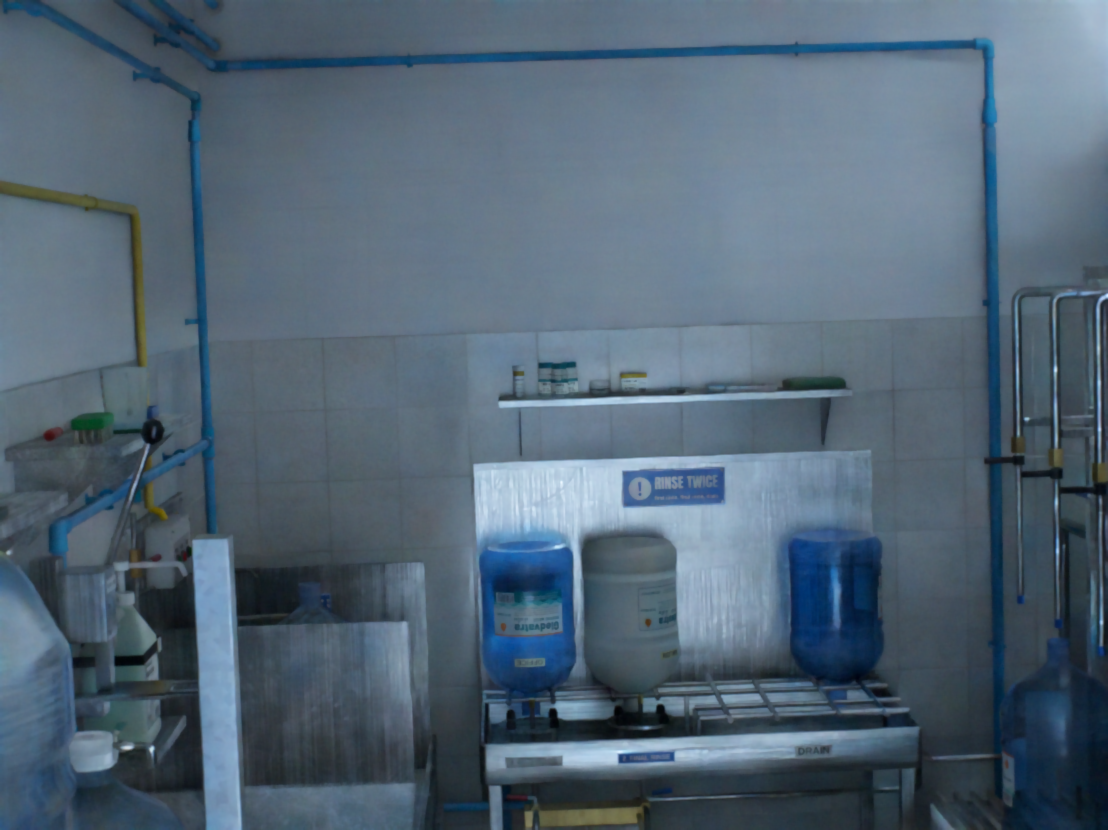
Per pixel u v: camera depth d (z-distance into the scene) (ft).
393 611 16.236
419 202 18.318
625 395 18.040
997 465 18.437
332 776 13.503
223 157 18.240
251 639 13.419
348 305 18.370
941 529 18.669
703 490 18.497
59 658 9.825
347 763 13.499
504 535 18.494
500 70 18.248
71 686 11.341
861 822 18.668
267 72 18.193
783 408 18.543
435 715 18.670
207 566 5.173
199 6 18.133
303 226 18.305
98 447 10.709
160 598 14.945
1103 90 18.409
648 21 18.251
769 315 18.480
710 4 18.255
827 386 17.967
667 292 18.439
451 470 18.503
